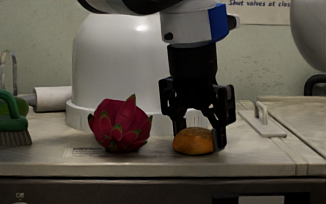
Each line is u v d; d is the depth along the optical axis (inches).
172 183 40.18
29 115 55.51
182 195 40.30
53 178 39.95
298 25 22.06
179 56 40.90
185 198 40.33
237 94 68.38
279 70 68.33
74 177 40.28
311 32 21.53
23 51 66.34
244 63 67.99
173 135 48.39
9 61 66.39
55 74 66.88
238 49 67.75
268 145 45.48
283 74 68.41
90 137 47.19
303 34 21.91
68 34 66.41
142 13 38.00
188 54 40.66
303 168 40.74
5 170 39.53
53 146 44.10
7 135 43.67
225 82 68.13
